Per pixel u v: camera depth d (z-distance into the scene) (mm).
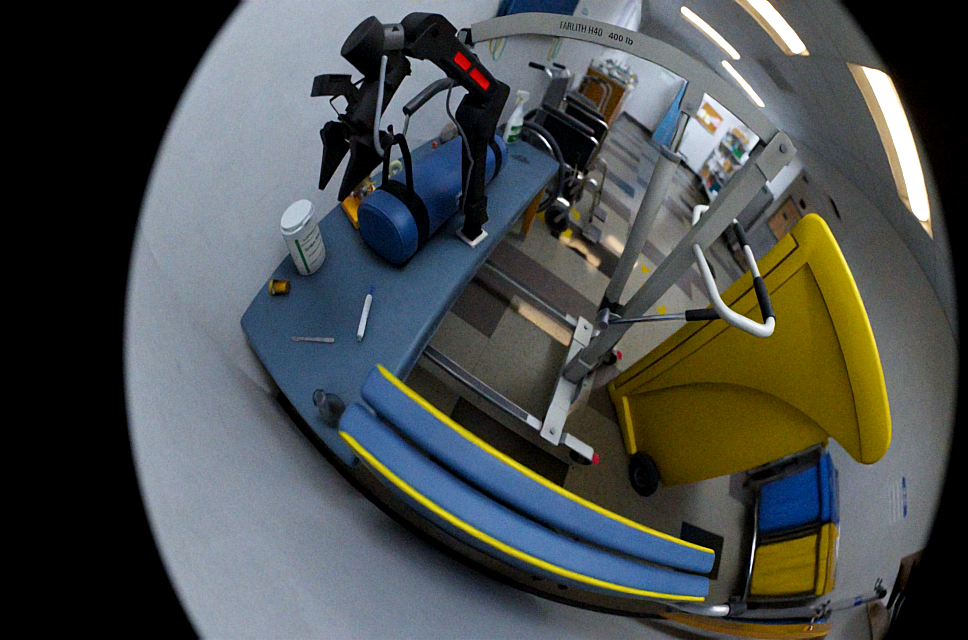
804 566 701
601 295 1747
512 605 569
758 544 1453
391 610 231
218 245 220
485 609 449
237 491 123
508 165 1047
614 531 268
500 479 250
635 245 639
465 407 1115
